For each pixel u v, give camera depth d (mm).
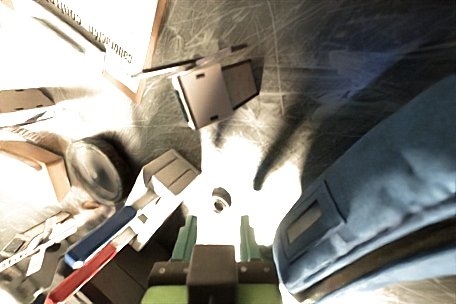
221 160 283
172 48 249
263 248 314
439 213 115
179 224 376
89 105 350
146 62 268
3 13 337
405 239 128
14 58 373
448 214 113
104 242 220
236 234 326
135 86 289
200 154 294
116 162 352
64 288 268
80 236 568
